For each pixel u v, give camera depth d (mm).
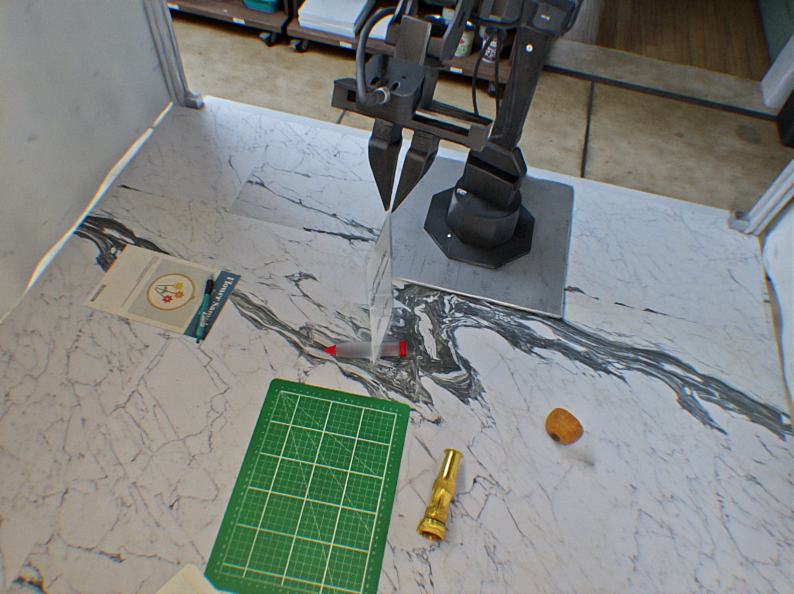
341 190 1150
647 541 801
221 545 753
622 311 1030
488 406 901
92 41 992
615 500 831
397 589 741
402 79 446
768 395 953
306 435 848
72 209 1030
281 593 726
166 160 1160
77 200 1037
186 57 2831
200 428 844
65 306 945
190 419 851
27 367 878
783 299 1059
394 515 795
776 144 2801
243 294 987
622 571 776
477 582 754
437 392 908
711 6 3560
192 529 764
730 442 898
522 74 857
